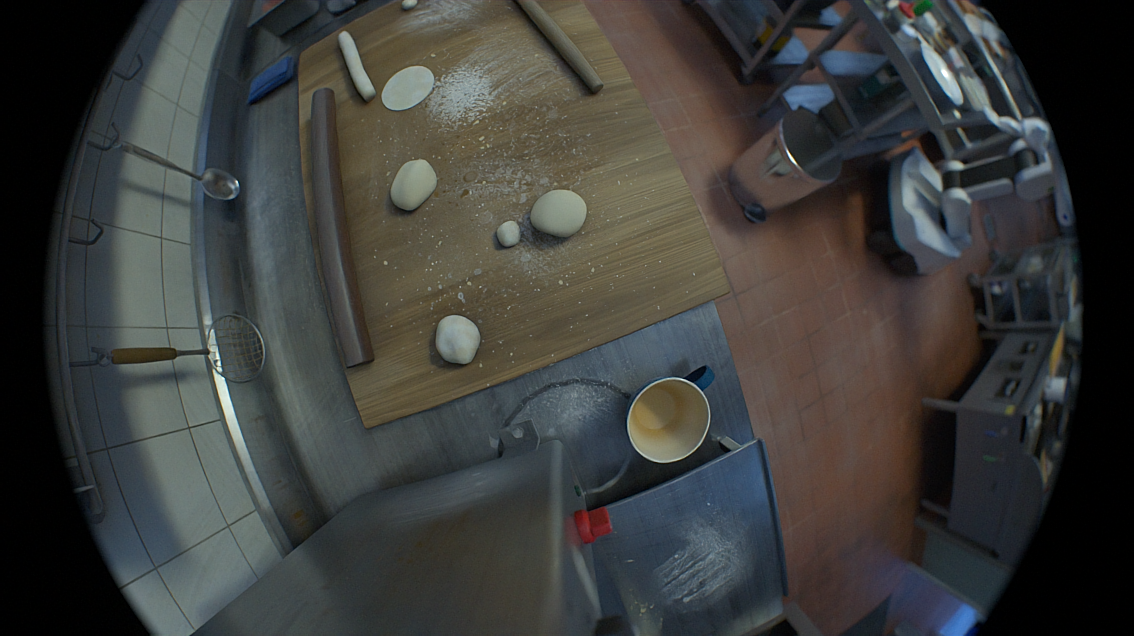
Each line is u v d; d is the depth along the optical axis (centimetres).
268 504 36.1
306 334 45.9
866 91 82.9
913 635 105.1
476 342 40.9
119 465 14.9
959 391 136.1
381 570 20.3
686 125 139.7
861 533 133.0
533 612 13.5
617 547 39.0
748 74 126.3
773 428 135.3
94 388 14.2
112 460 14.0
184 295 34.1
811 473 134.4
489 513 27.0
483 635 12.3
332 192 40.0
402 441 45.5
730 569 38.9
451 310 43.2
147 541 14.2
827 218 138.8
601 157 44.0
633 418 43.7
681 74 140.7
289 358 45.7
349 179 43.7
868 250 138.7
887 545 132.3
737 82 141.1
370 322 43.0
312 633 12.2
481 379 42.9
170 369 28.5
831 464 134.6
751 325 136.7
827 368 136.2
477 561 19.7
